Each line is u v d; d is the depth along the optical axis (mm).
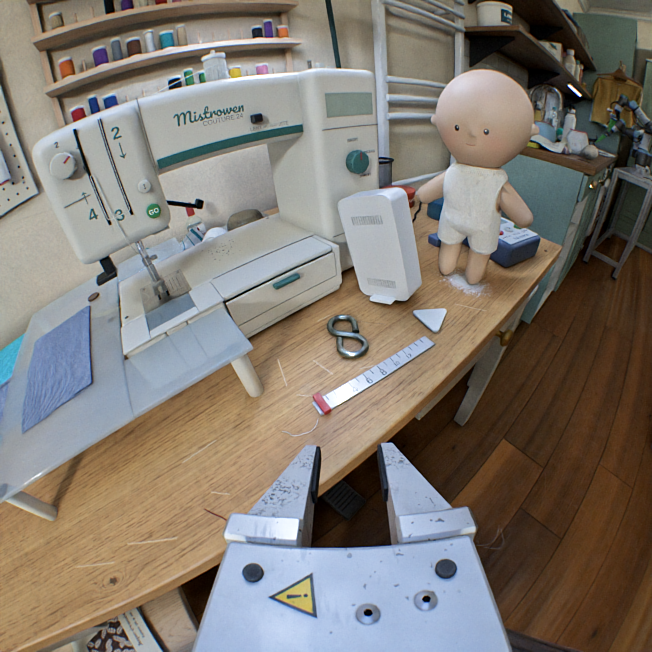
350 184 354
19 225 336
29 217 347
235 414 269
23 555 117
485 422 994
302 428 255
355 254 370
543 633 394
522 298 388
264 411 271
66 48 222
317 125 281
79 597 110
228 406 276
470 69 896
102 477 206
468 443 940
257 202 715
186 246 590
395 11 576
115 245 221
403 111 842
